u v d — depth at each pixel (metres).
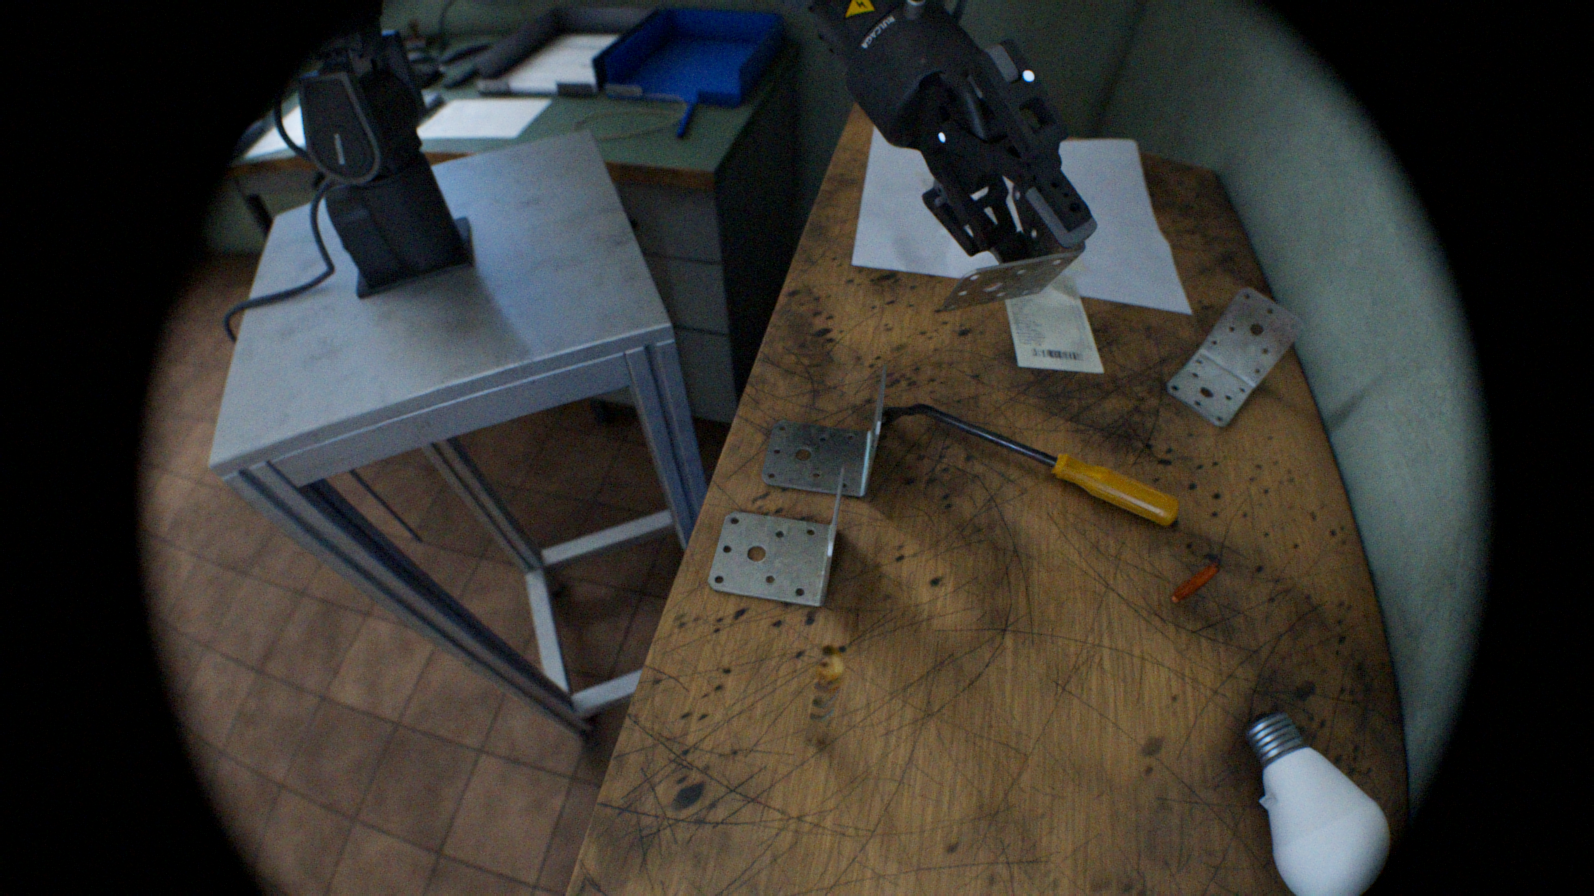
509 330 0.432
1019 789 0.288
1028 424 0.420
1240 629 0.338
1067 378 0.447
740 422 0.411
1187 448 0.414
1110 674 0.322
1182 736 0.304
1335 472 0.409
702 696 0.309
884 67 0.312
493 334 0.430
